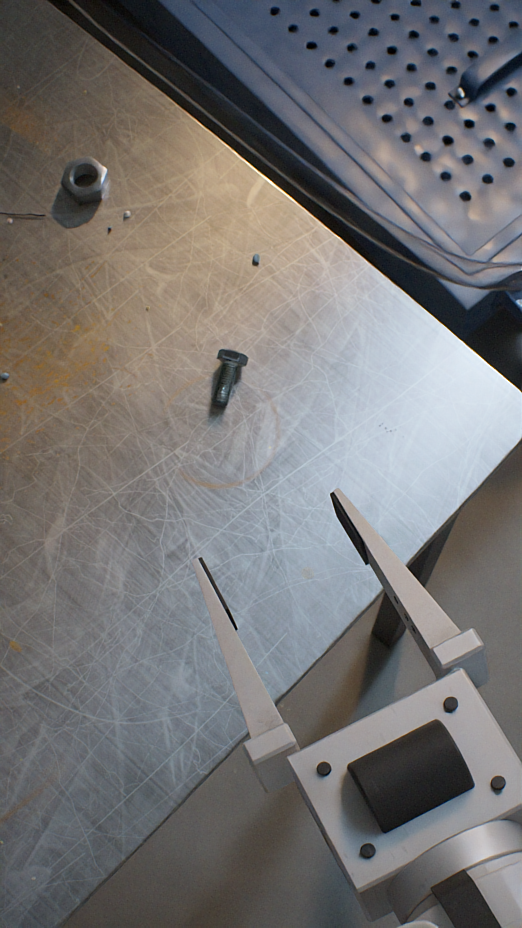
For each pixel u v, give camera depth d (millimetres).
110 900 1725
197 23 1847
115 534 1027
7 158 1109
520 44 1803
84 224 1093
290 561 1021
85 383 1057
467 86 1806
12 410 1052
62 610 1012
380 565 683
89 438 1046
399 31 1849
